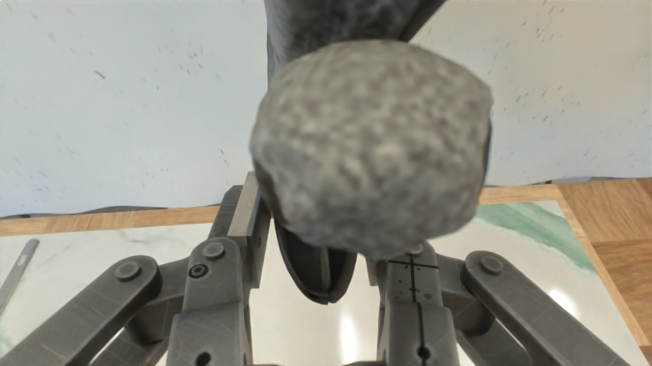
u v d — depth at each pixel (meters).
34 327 0.493
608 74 0.435
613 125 0.532
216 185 0.581
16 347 0.061
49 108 0.427
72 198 0.582
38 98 0.414
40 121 0.447
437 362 0.055
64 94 0.406
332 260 0.106
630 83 0.458
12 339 0.483
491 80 0.430
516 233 0.574
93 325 0.065
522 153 0.562
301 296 0.515
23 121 0.444
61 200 0.581
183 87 0.414
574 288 0.516
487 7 0.355
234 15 0.348
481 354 0.082
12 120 0.440
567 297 0.508
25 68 0.377
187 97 0.427
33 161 0.501
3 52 0.361
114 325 0.067
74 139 0.474
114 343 0.082
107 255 0.561
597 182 0.639
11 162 0.496
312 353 0.467
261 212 0.106
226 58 0.388
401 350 0.057
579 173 0.639
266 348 0.471
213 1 0.335
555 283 0.521
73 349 0.061
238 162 0.543
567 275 0.528
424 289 0.074
